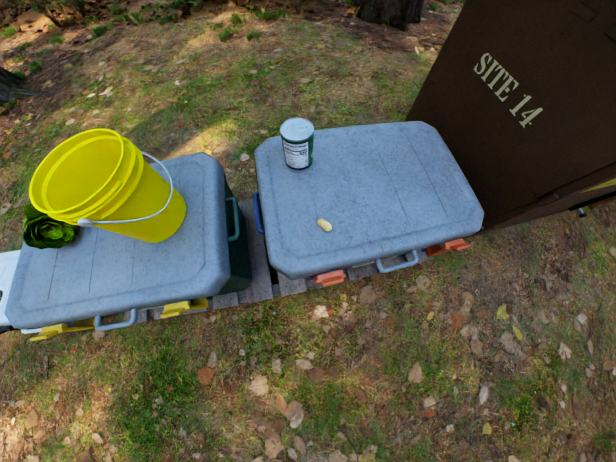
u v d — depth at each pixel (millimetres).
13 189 958
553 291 862
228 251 474
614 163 311
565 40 328
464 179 496
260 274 744
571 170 377
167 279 387
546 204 440
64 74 1374
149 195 316
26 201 930
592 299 853
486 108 536
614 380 718
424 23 1828
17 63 1452
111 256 397
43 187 247
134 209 297
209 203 443
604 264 924
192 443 617
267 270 751
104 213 260
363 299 833
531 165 456
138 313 669
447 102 670
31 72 1393
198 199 454
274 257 406
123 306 359
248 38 1511
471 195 479
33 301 352
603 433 644
